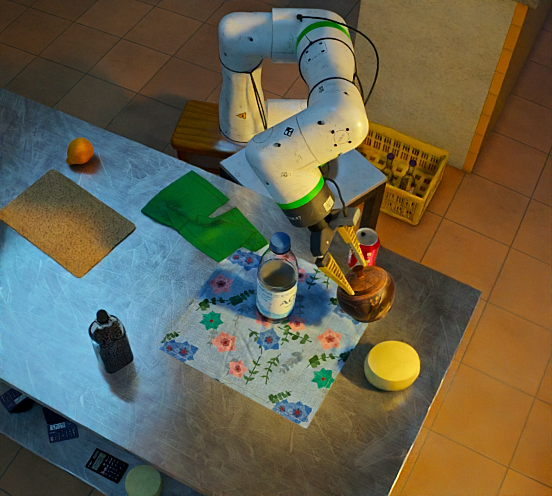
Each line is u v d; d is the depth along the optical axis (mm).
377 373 1602
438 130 3074
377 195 2253
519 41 2679
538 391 2656
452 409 2617
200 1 3752
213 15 3692
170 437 1590
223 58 1697
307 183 1385
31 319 1731
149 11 3706
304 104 2004
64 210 1889
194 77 3449
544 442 2556
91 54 3532
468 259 2945
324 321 1738
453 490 2468
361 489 1538
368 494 1533
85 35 3607
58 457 2296
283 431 1601
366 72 3022
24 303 1752
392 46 2852
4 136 2027
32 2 3753
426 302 1770
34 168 1966
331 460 1570
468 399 2637
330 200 1433
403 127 3160
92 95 3384
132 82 3429
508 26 2522
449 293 1784
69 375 1659
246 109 1886
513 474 2497
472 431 2576
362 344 1710
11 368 1666
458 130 3019
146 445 1580
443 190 3123
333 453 1577
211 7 3726
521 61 3280
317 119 1309
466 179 3158
